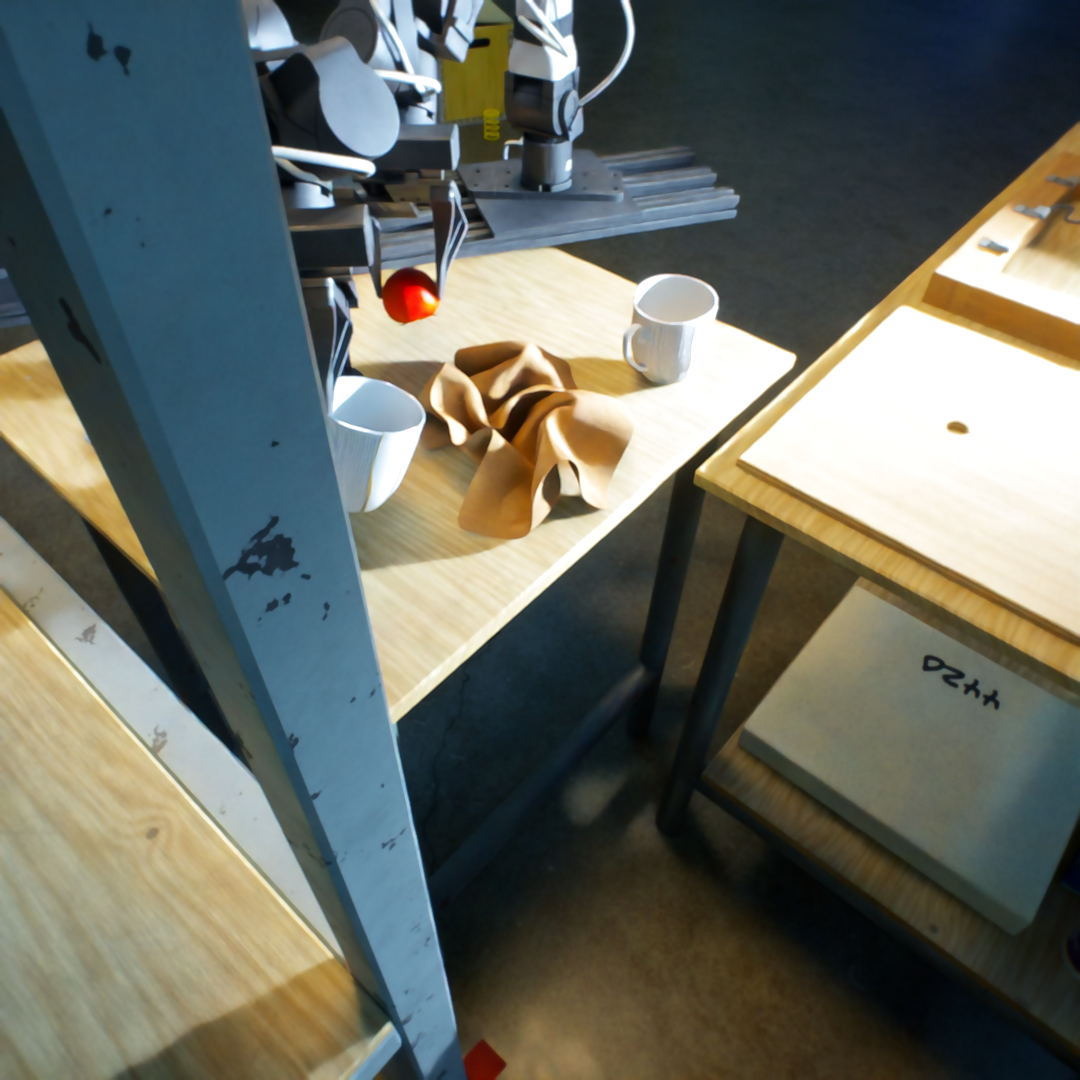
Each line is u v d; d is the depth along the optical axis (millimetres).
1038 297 921
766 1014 1193
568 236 1066
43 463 788
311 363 174
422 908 410
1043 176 1123
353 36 679
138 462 167
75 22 111
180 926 509
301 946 502
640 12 4233
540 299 984
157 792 567
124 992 485
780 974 1228
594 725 1256
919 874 1093
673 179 1130
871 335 919
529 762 1452
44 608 688
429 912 421
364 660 250
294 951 500
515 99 984
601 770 1444
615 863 1336
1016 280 945
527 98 978
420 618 669
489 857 1135
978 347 905
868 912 1091
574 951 1247
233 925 510
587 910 1287
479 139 3188
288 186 566
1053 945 1035
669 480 1932
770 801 1158
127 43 117
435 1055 600
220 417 163
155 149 127
